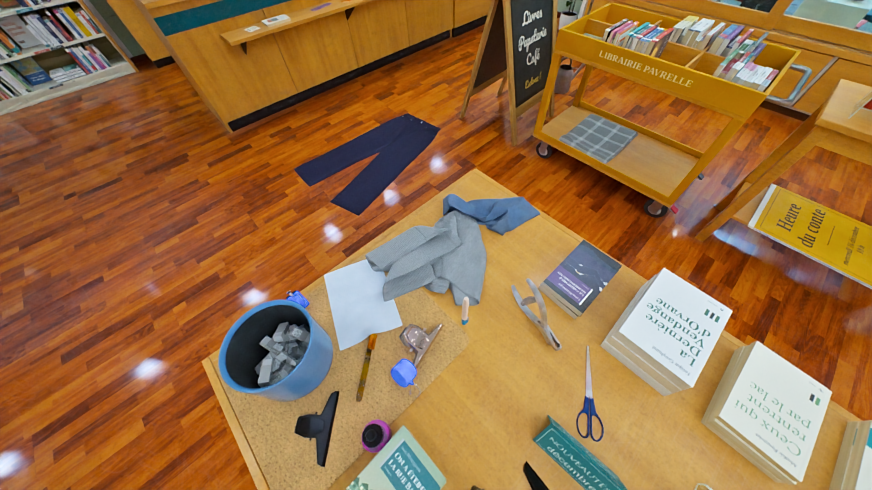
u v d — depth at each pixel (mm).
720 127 2415
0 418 1314
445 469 549
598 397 611
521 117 2560
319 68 2703
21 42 2733
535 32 2011
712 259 1700
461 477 541
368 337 691
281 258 1776
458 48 3377
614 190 2034
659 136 2026
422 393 623
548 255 813
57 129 2633
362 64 2963
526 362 654
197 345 1485
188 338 1506
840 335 1436
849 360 1369
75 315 1593
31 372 1426
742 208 1608
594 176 2118
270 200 2057
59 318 1585
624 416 590
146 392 1364
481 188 968
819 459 542
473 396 618
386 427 555
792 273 1636
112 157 2379
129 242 1873
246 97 2438
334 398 614
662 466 543
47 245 1875
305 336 615
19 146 2499
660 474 536
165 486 1164
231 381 497
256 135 2502
